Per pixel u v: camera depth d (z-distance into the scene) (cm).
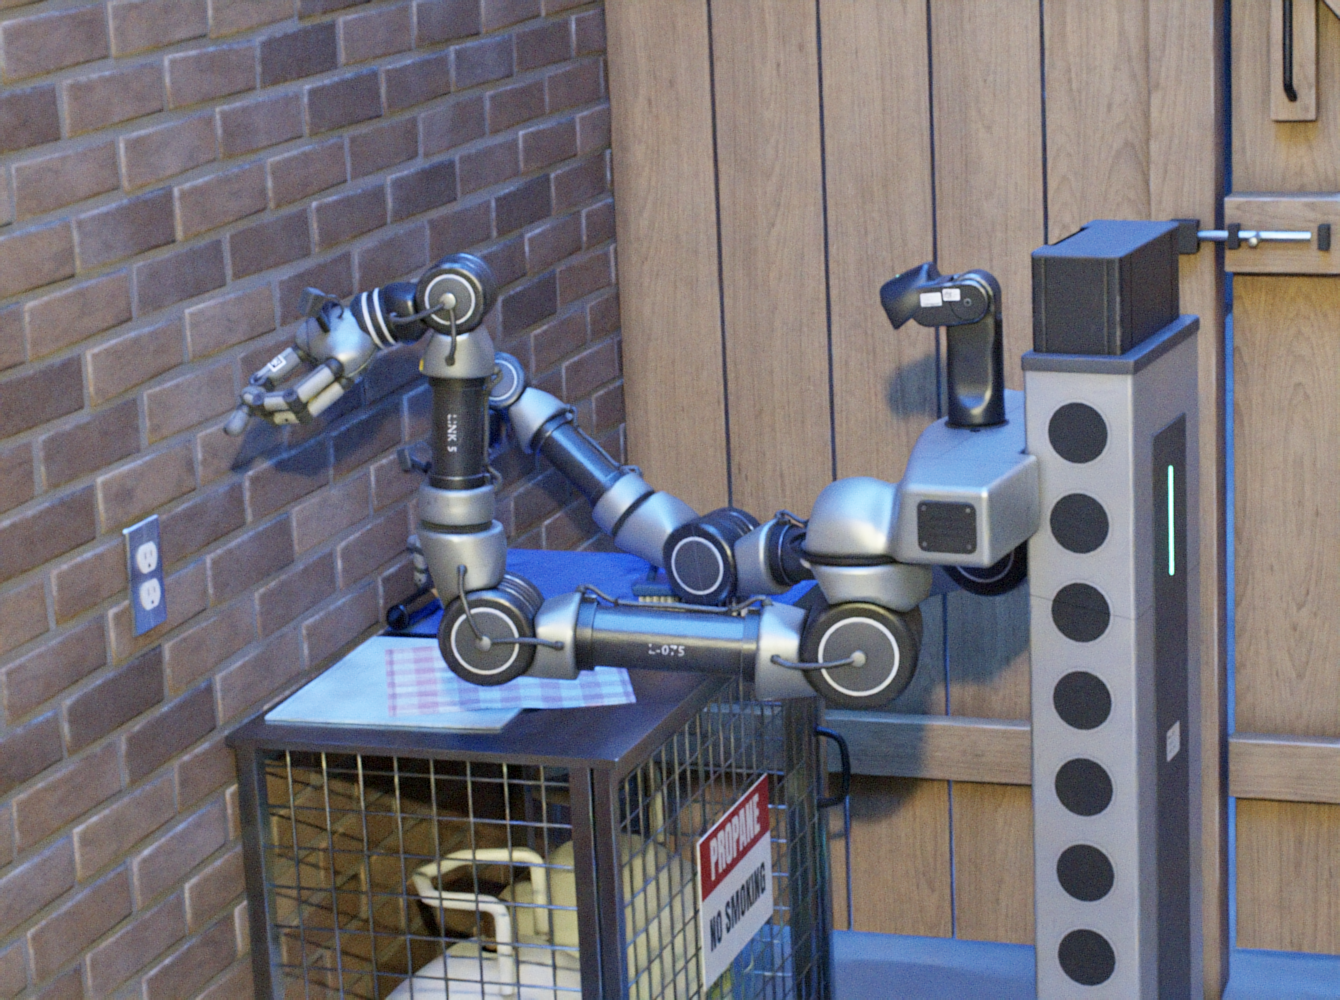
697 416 465.8
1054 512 322.8
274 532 362.0
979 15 439.8
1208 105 426.7
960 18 440.7
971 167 445.2
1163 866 336.3
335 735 350.2
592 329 456.6
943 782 468.4
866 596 314.8
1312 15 422.7
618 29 455.3
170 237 336.6
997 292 332.8
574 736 346.7
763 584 374.3
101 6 321.5
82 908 323.8
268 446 360.2
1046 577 324.8
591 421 457.9
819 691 319.0
